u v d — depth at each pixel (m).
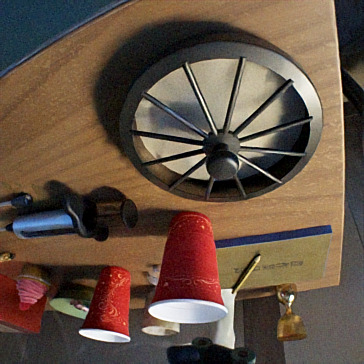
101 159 0.268
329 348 0.452
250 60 0.159
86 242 0.398
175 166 0.262
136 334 0.622
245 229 0.350
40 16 0.303
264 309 0.546
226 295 0.494
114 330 0.380
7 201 0.331
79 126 0.238
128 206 0.288
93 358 0.621
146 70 0.169
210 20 0.167
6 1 0.288
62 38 0.179
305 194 0.294
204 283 0.263
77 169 0.280
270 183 0.253
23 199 0.305
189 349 0.146
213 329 0.464
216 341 0.447
